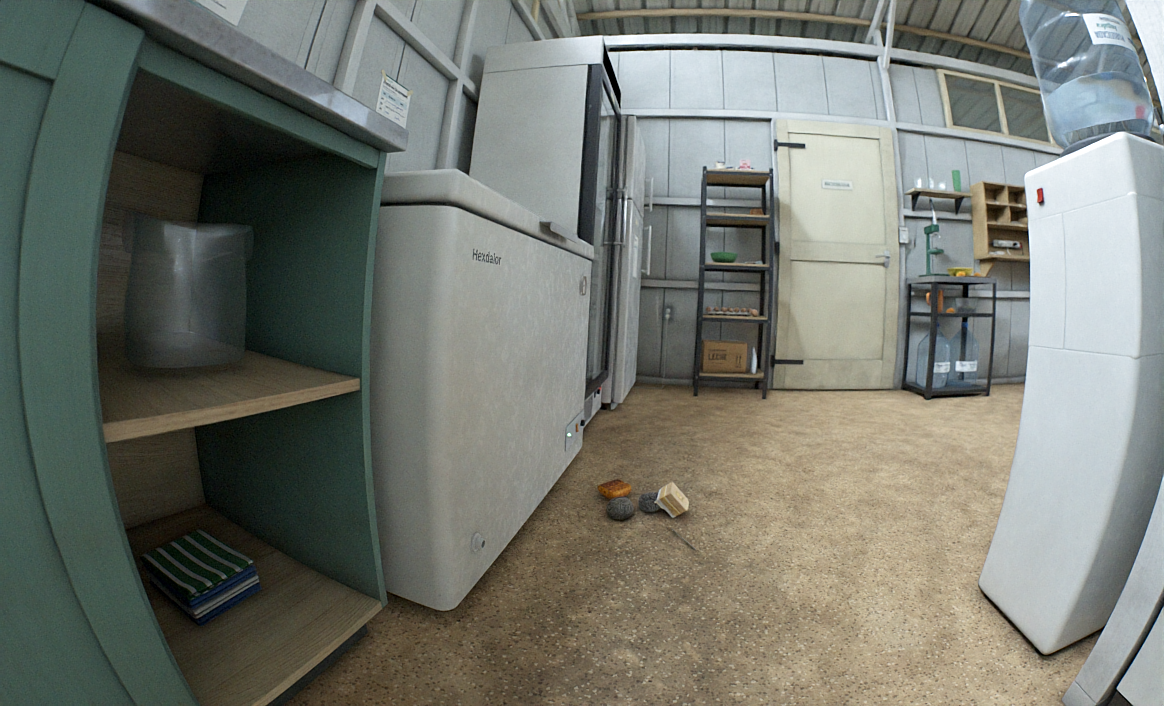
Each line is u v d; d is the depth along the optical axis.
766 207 3.240
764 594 0.761
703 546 0.995
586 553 0.957
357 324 0.586
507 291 0.917
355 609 0.507
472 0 1.881
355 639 0.513
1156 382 0.313
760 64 3.375
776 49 3.543
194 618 0.321
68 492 0.139
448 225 0.684
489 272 0.827
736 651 0.586
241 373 0.476
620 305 2.440
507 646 0.594
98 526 0.157
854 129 3.098
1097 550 0.305
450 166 1.854
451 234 0.688
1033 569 0.434
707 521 1.137
